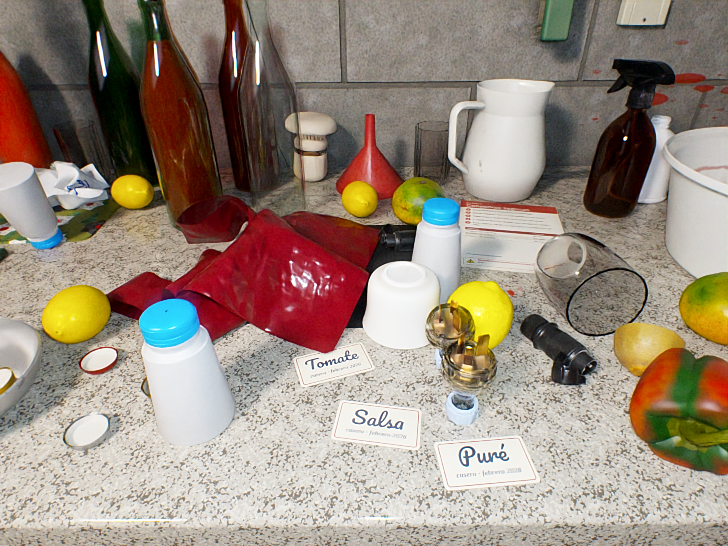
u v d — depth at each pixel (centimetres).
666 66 58.2
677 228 55.5
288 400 39.1
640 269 56.5
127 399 39.3
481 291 40.4
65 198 68.9
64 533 30.8
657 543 31.8
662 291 52.5
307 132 74.3
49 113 83.2
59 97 81.7
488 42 77.1
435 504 31.2
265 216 49.1
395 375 41.5
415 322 43.2
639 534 31.1
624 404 38.5
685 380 31.9
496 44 77.3
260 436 36.0
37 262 58.8
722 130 63.5
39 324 48.0
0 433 36.4
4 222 68.1
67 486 32.5
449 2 74.0
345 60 78.9
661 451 32.8
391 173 76.5
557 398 39.1
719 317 42.0
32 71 79.4
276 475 33.1
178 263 58.4
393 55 78.2
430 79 80.3
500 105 66.3
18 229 58.2
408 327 43.3
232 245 45.3
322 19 75.2
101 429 36.3
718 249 49.8
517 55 78.2
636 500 31.4
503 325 40.0
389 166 76.8
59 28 75.8
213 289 42.0
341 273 47.7
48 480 32.9
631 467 33.5
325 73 79.7
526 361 42.9
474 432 36.2
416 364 42.7
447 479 32.7
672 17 75.3
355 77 80.0
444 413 37.8
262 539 31.3
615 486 32.2
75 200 69.7
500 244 62.0
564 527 30.6
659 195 72.3
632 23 74.3
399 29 76.0
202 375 33.2
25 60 78.4
